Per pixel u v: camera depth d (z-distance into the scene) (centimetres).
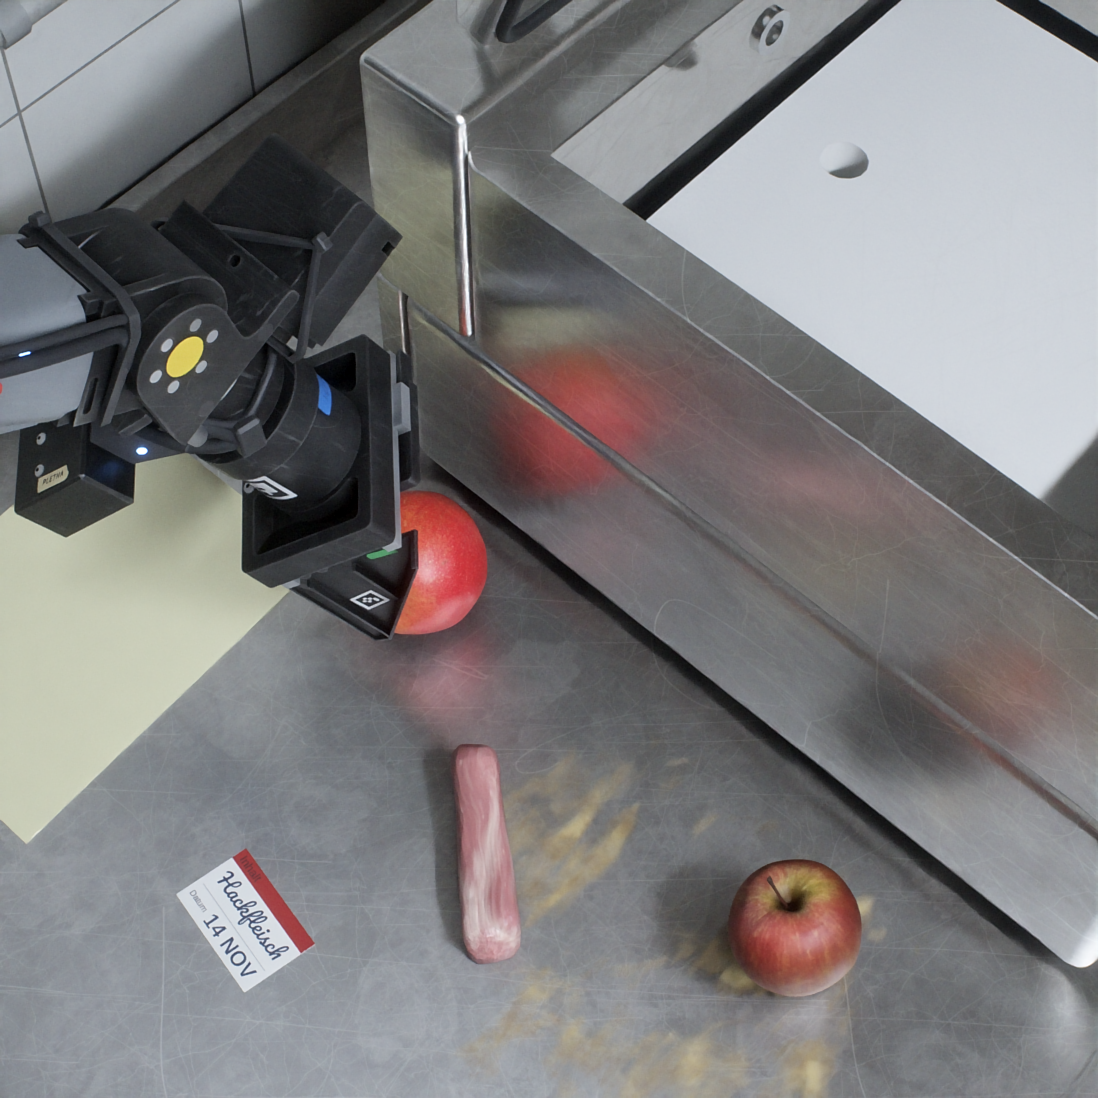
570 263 83.3
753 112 97.4
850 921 89.5
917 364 89.3
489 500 104.4
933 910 95.7
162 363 76.0
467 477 104.5
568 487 96.9
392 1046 92.1
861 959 94.4
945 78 98.6
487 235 86.7
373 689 101.8
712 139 95.7
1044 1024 92.7
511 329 90.7
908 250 92.7
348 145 120.9
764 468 82.9
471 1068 91.6
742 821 98.1
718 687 101.9
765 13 92.0
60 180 107.8
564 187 83.4
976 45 99.9
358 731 100.6
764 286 91.5
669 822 98.1
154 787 98.9
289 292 79.6
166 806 98.4
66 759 99.5
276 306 79.6
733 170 95.2
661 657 102.8
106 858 96.9
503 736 100.5
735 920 90.5
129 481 88.3
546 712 101.2
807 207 94.0
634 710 101.2
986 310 90.9
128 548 105.9
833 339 90.0
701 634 97.0
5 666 102.2
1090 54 100.5
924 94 98.0
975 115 97.3
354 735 100.4
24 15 95.2
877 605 83.5
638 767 99.6
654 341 82.6
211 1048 92.0
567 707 101.3
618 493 93.6
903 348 89.7
